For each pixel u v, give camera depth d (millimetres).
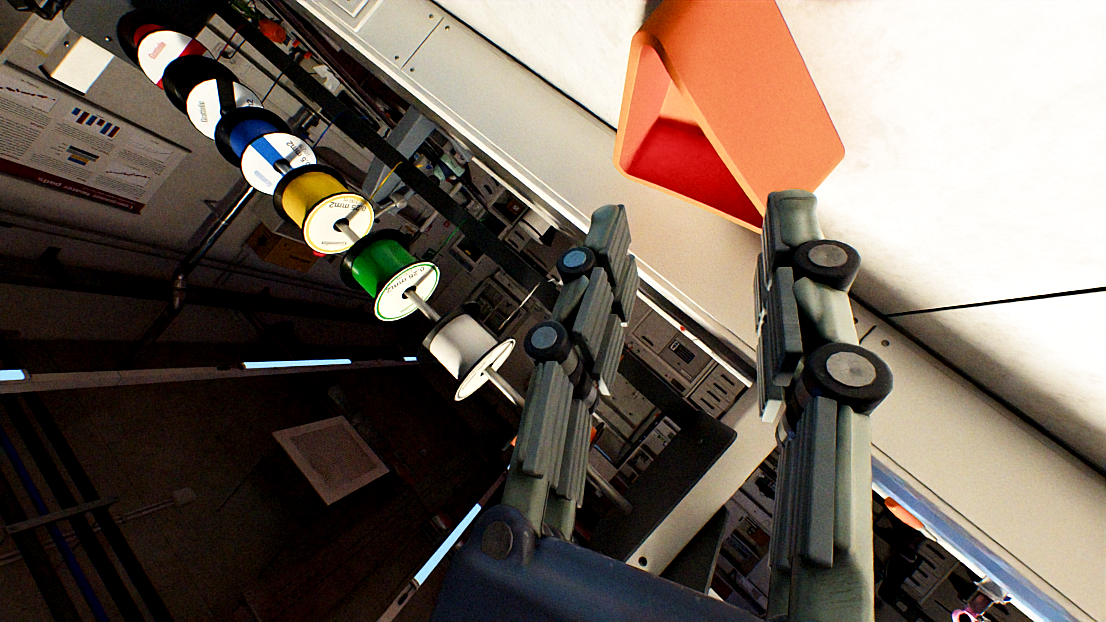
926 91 156
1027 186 158
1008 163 156
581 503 118
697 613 63
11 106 1818
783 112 187
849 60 168
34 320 2460
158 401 2804
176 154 2444
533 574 72
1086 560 261
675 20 159
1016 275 193
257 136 478
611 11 246
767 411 110
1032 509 270
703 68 170
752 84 179
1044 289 189
